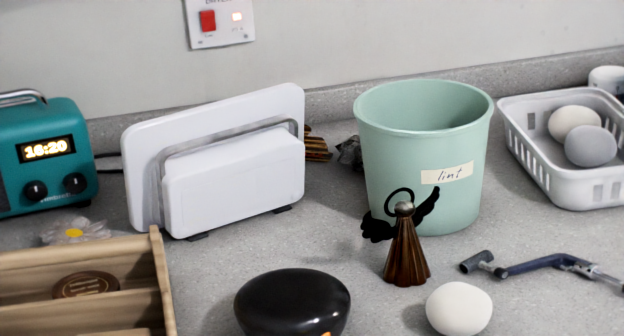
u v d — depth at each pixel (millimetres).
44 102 1395
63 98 1431
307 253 1341
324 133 1625
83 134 1399
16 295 1278
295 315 1133
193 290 1283
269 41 1582
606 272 1276
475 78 1674
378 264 1313
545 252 1319
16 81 1525
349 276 1293
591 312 1210
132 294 1177
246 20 1544
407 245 1250
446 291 1159
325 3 1571
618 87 1613
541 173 1485
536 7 1655
